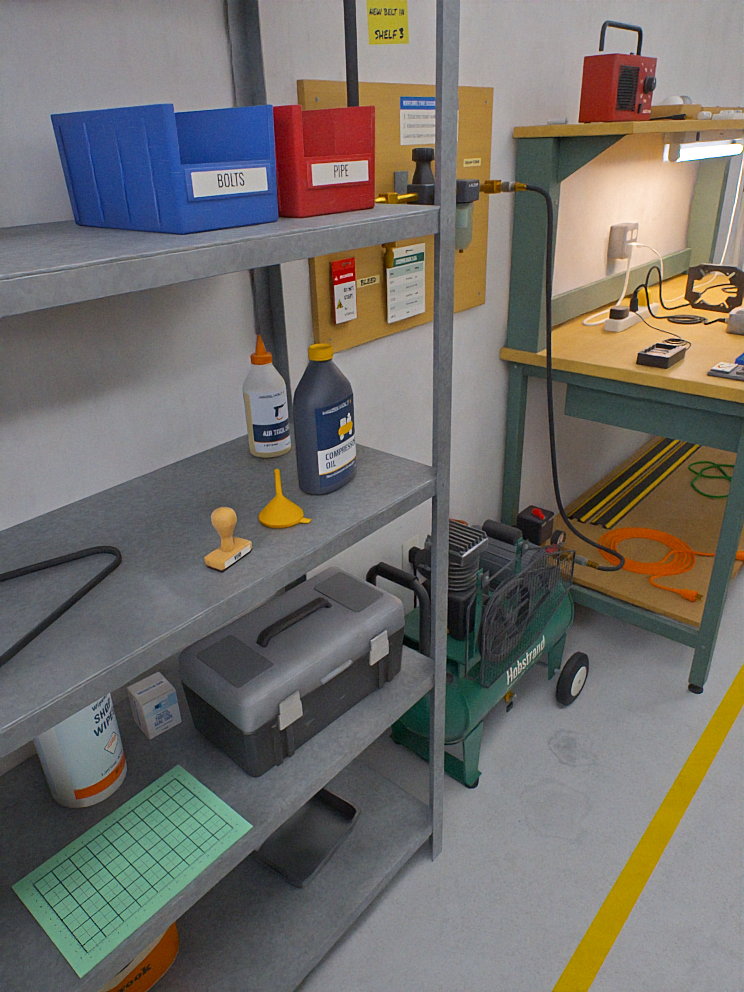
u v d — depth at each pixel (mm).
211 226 792
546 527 1860
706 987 1299
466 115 1552
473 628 1622
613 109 1634
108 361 1089
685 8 2265
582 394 1956
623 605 2044
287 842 1456
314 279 1348
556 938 1387
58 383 1039
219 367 1252
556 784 1714
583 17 1832
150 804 1069
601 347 1922
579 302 2157
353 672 1201
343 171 914
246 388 1180
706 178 2656
